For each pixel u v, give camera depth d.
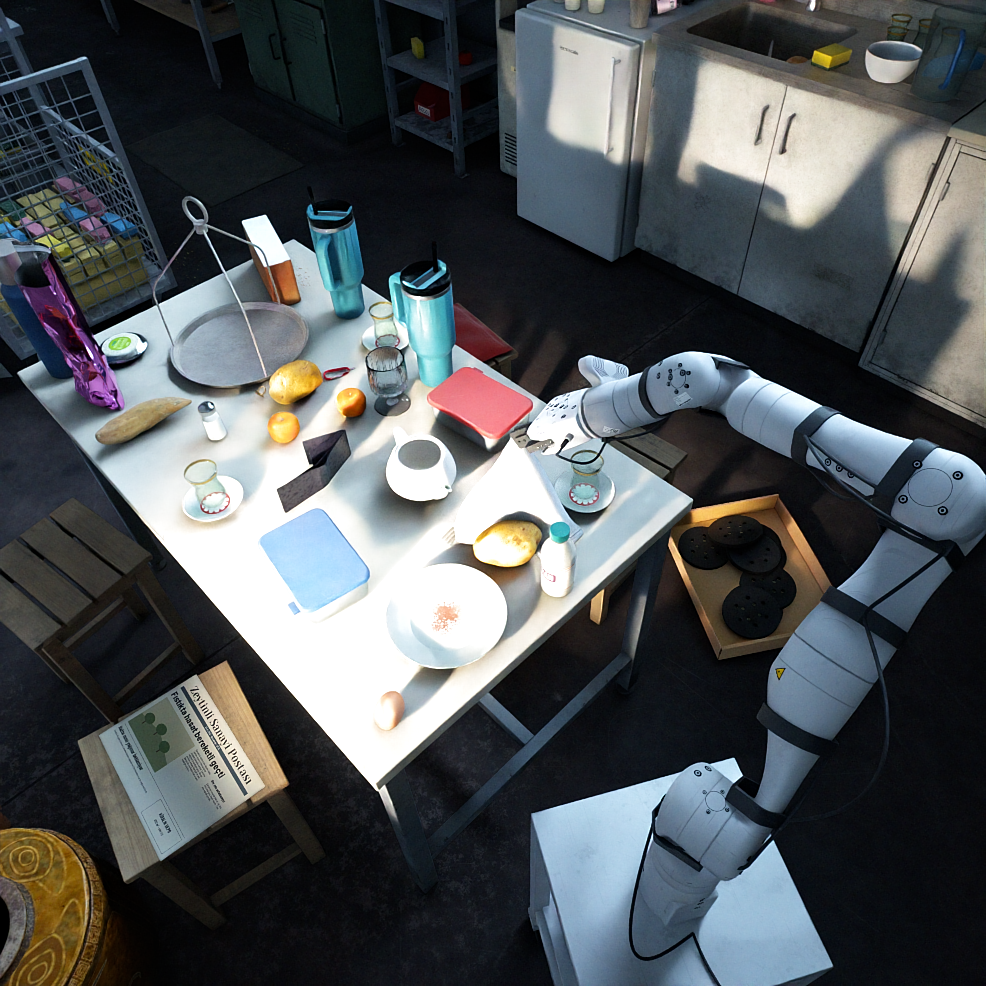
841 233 2.485
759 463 2.488
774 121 2.444
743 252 2.794
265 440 1.583
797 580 2.191
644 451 1.909
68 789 1.883
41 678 2.082
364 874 1.733
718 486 2.432
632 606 1.706
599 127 2.843
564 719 1.752
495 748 1.910
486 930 1.652
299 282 1.944
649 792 1.175
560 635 2.109
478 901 1.689
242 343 1.788
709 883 0.922
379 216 3.561
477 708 1.980
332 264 1.709
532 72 2.931
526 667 2.050
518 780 1.857
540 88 2.945
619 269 3.217
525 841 1.766
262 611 1.316
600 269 3.222
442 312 1.515
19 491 2.529
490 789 1.656
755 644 2.015
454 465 1.459
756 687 1.989
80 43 5.122
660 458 1.892
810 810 1.787
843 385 2.711
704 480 2.450
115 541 1.787
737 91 2.478
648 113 2.814
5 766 1.927
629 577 2.223
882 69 2.199
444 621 1.283
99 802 1.397
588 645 2.086
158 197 3.751
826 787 1.820
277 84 4.190
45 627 1.642
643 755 1.885
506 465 1.291
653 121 2.768
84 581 1.716
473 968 1.608
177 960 1.637
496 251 3.338
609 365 1.120
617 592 2.191
